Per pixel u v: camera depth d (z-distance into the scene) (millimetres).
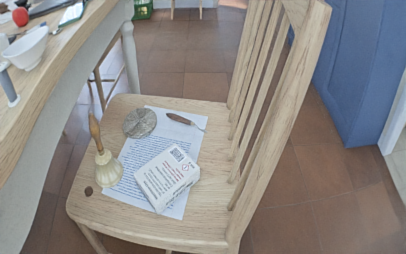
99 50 604
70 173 1035
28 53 255
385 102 1071
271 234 904
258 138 358
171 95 1530
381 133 1227
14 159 196
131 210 465
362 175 1102
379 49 869
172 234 437
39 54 286
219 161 575
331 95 1411
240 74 595
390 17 758
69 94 437
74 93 463
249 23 561
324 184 1079
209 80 1670
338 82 1314
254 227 929
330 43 1371
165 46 2026
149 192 459
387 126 1167
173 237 433
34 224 763
